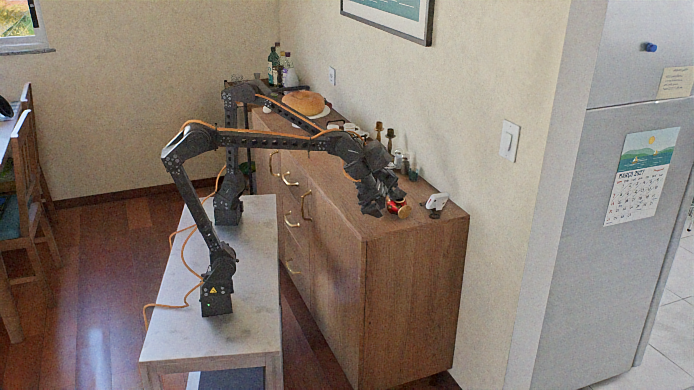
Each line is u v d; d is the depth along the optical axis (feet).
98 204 12.496
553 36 4.828
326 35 9.871
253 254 6.434
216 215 6.974
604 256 6.532
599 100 5.480
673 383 7.776
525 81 5.251
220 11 11.864
